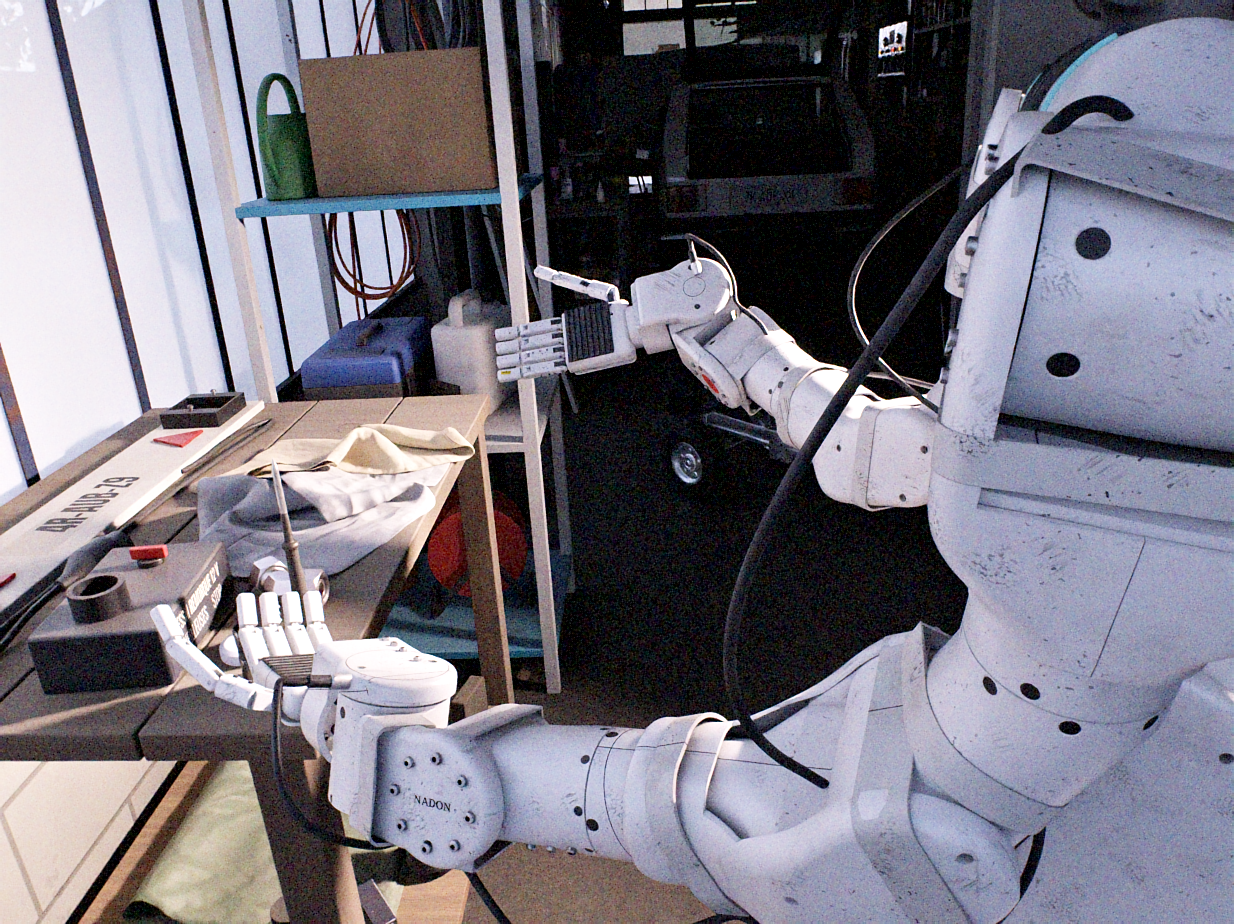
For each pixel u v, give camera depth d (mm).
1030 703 353
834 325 5200
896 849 392
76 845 1400
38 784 1321
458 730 563
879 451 822
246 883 1380
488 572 1670
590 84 8219
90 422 1554
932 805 388
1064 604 315
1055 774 365
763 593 2470
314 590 915
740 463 3342
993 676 363
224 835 1455
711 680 2116
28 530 1118
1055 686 341
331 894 819
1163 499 283
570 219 5979
